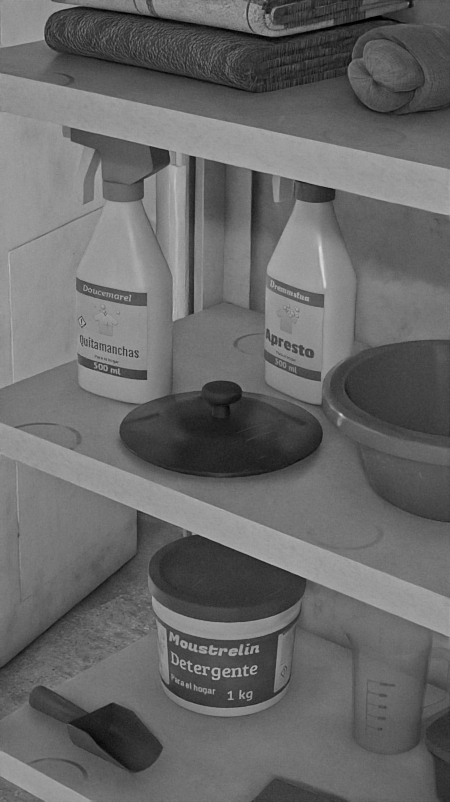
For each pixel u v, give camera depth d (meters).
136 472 1.337
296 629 1.776
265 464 1.333
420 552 1.220
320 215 1.419
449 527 1.258
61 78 1.282
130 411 1.449
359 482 1.326
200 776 1.534
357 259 1.603
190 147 1.192
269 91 1.252
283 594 1.583
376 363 1.351
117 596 3.555
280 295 1.455
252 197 1.665
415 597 1.179
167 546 1.667
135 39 1.293
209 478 1.329
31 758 1.555
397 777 1.537
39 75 1.290
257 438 1.357
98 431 1.409
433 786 1.525
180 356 1.570
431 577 1.186
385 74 1.158
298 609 1.622
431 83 1.165
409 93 1.181
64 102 1.260
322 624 1.773
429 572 1.193
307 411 1.434
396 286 1.582
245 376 1.527
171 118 1.195
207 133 1.178
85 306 1.451
